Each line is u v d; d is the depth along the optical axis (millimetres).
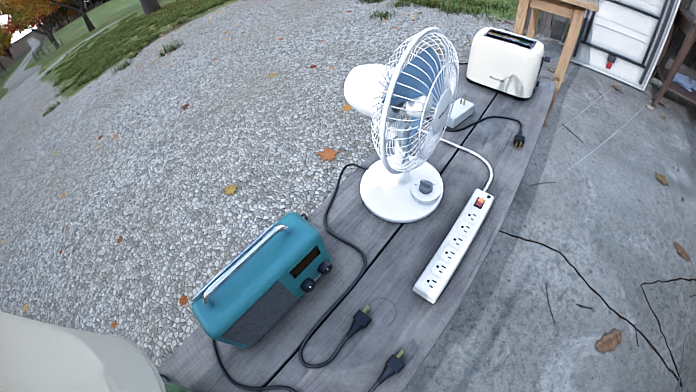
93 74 3457
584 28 1709
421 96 445
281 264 415
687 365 507
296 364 434
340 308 502
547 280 864
